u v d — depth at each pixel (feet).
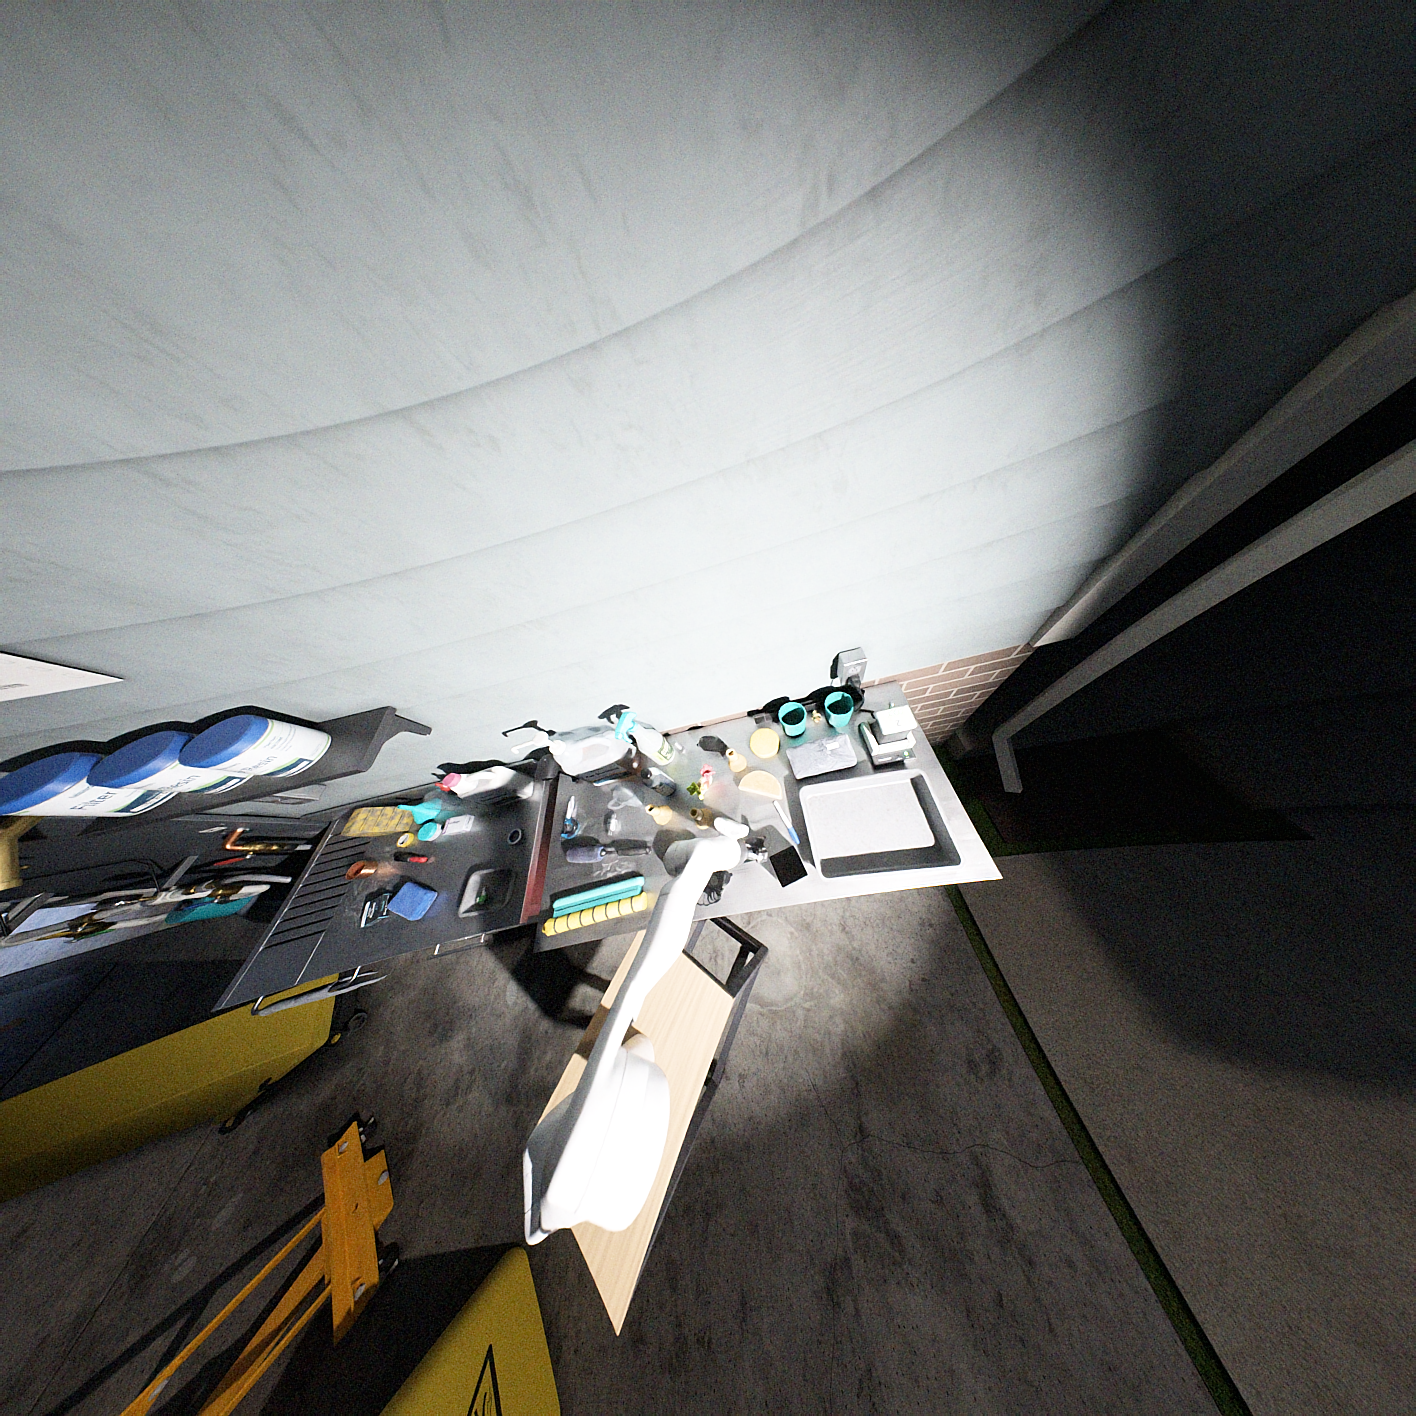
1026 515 2.187
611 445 1.534
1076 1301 3.731
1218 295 1.579
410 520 1.707
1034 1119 4.081
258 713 2.790
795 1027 4.722
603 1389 4.129
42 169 1.122
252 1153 5.793
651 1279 4.258
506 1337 4.144
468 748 3.683
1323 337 1.811
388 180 1.082
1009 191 1.241
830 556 2.208
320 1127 5.688
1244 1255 3.705
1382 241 1.601
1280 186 1.399
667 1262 4.266
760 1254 4.127
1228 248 1.492
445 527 1.740
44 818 3.495
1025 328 1.471
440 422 1.441
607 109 1.030
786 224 1.164
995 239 1.297
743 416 1.510
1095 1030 4.233
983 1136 4.090
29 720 2.611
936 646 3.314
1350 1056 4.024
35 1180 4.767
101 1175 6.218
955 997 4.531
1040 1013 4.340
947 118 1.116
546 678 2.874
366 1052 5.953
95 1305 5.589
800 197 1.139
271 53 1.003
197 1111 5.374
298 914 4.117
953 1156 4.079
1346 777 4.674
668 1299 4.186
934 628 3.038
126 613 2.024
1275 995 4.201
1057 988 4.400
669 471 1.637
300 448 1.498
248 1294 5.183
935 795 2.923
